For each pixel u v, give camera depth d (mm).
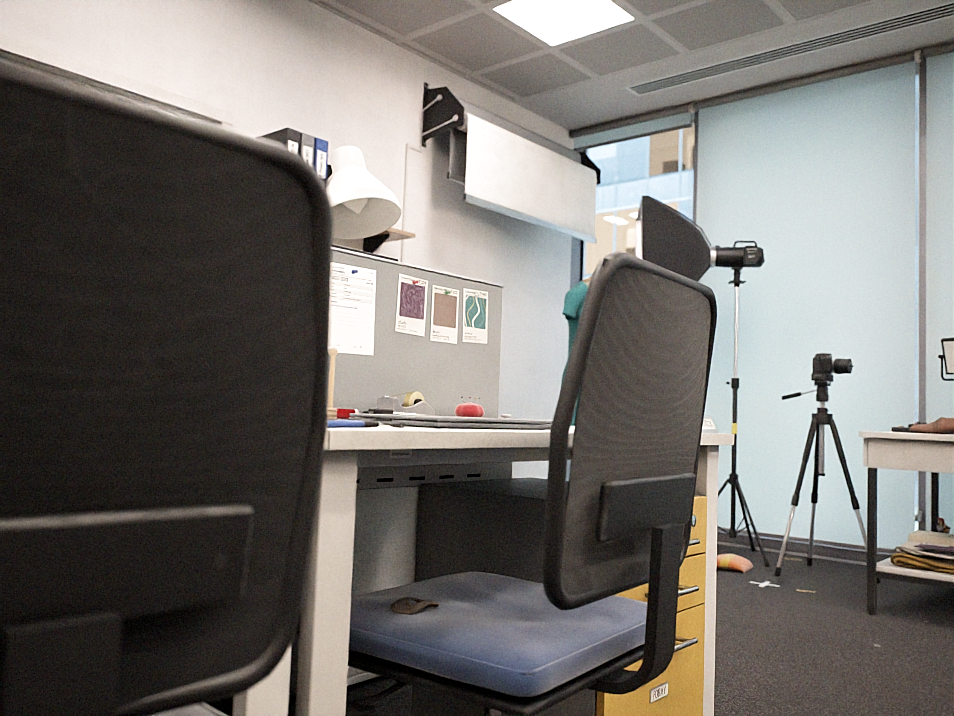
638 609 1327
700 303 1273
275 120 4092
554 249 5888
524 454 1606
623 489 1078
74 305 565
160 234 603
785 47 4591
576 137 6030
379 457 1318
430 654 1083
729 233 5212
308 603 1035
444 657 1069
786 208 4984
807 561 4475
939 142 4460
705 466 1873
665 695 1691
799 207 4933
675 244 4603
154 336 609
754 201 5120
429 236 4914
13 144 529
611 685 1147
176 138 605
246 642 702
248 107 3975
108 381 590
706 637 1852
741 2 4108
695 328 1266
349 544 1070
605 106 5552
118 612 593
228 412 665
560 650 1088
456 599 1349
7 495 559
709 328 1331
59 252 555
